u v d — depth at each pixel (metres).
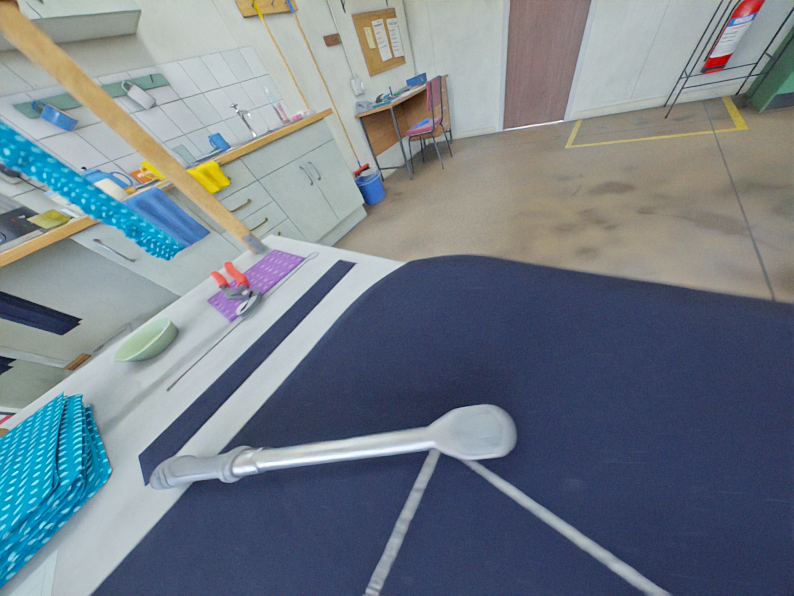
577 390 0.152
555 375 0.162
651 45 1.894
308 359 0.238
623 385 0.147
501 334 0.196
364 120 2.417
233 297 0.356
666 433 0.127
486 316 0.212
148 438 0.228
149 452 0.215
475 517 0.125
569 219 1.390
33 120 1.028
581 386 0.153
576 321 0.185
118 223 0.322
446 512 0.130
